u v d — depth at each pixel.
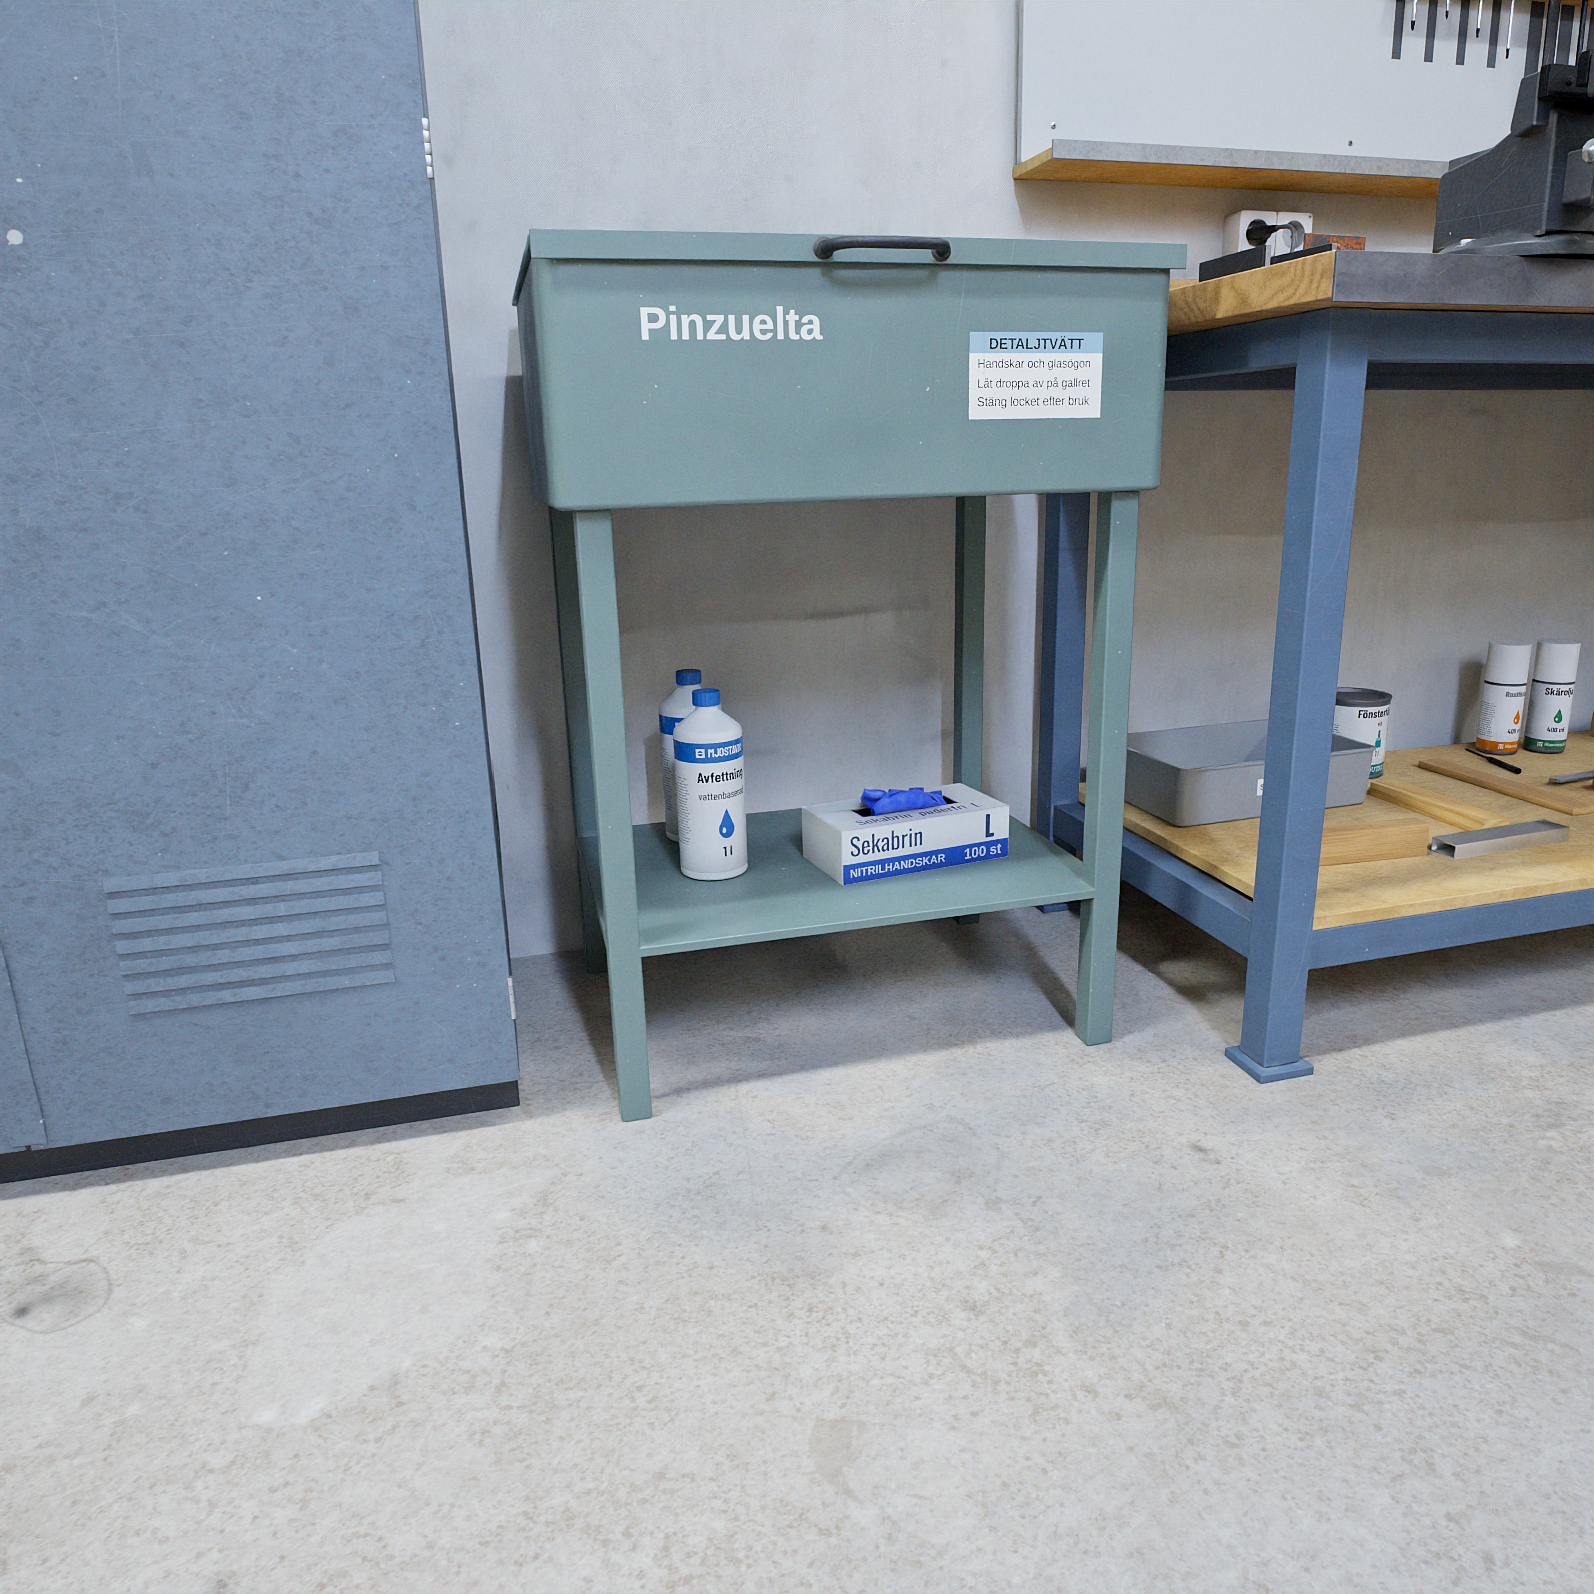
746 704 1.792
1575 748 2.066
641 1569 0.796
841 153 1.621
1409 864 1.521
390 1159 1.282
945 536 1.806
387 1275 1.097
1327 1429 0.894
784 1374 0.967
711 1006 1.623
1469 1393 0.923
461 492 1.230
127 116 0.993
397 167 1.057
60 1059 1.182
